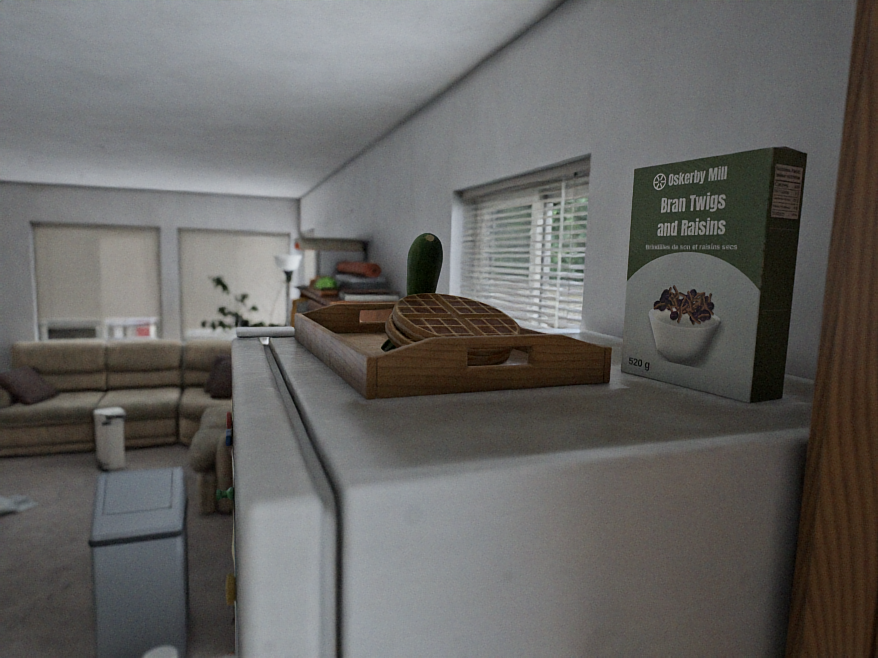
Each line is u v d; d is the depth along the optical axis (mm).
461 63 1847
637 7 1147
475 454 440
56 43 1773
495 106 1757
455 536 403
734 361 645
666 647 485
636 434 505
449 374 631
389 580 390
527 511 421
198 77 2077
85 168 4541
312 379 690
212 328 6167
